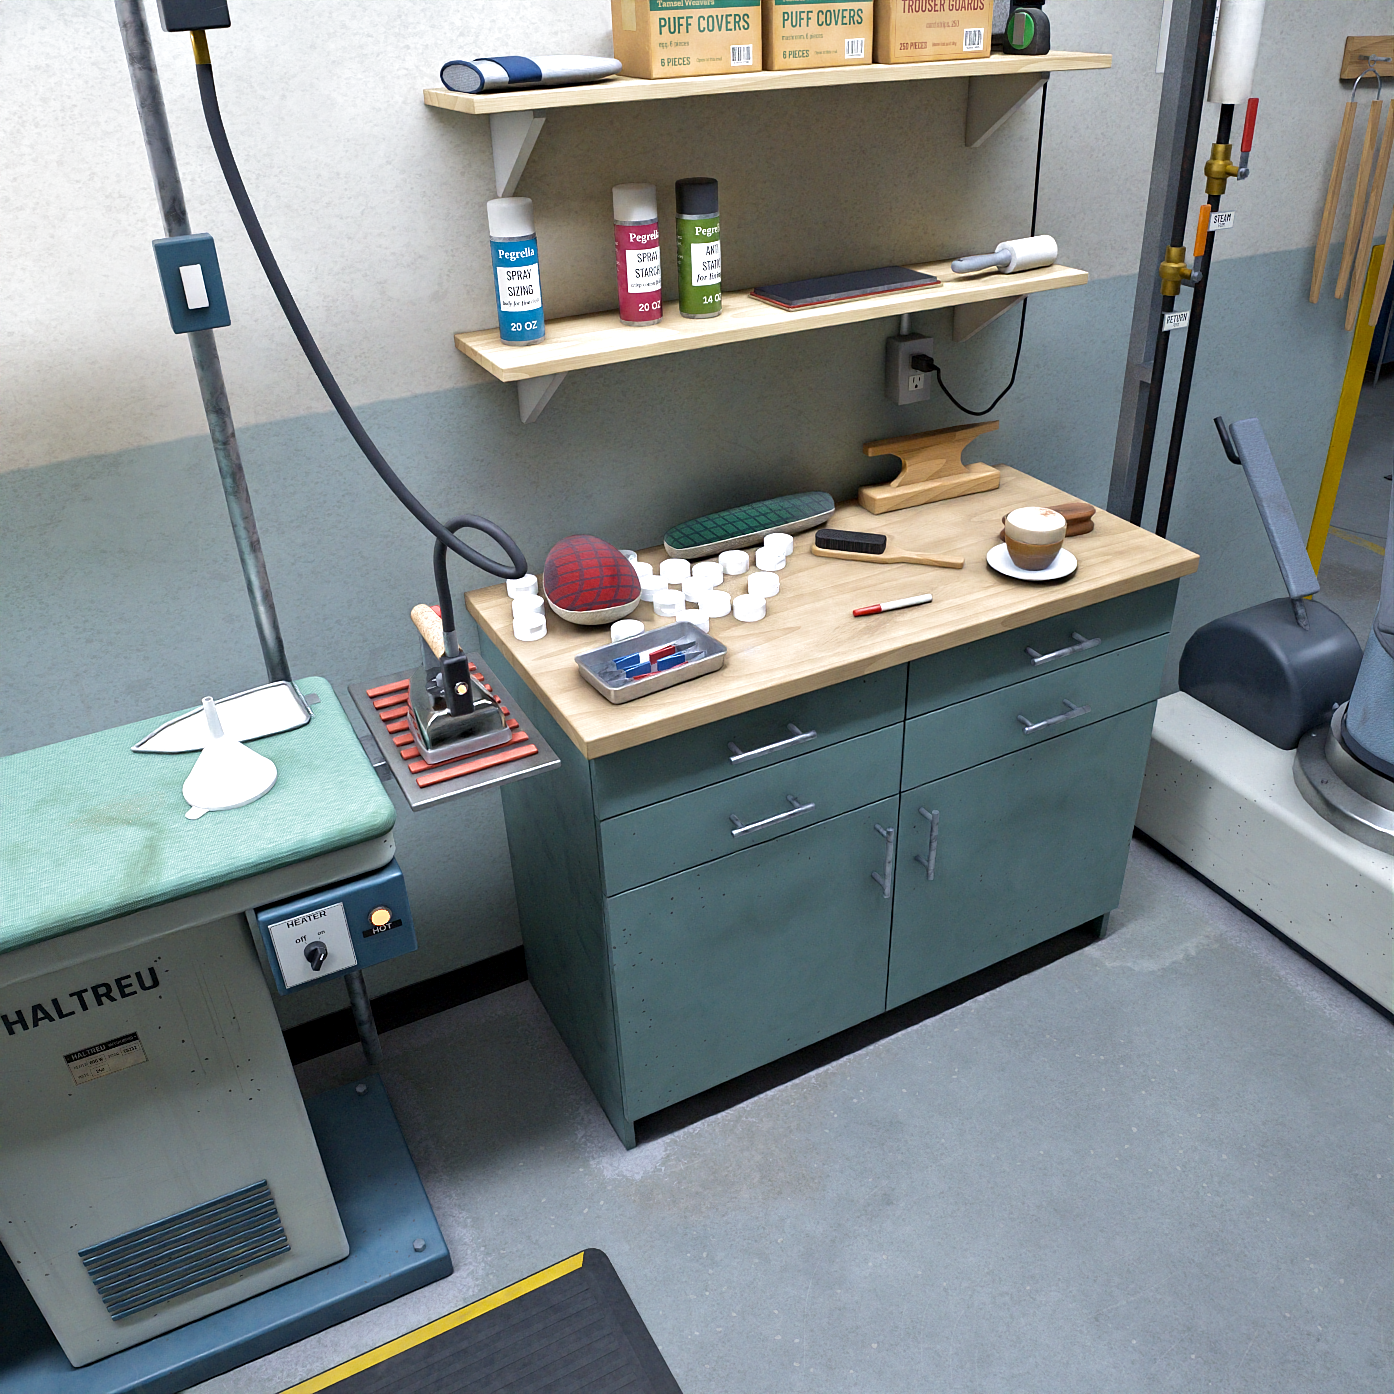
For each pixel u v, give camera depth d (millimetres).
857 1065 2247
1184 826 2624
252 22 1509
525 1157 2093
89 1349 1697
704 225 1766
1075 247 2289
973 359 2295
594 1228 1968
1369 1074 2173
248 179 1590
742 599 1903
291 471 1792
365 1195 1964
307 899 1460
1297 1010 2316
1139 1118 2116
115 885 1351
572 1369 1751
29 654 1729
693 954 1925
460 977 2379
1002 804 2123
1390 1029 2262
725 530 2069
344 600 1923
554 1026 2356
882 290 1930
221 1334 1757
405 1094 2220
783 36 1664
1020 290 1993
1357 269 2612
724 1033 2049
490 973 2411
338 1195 1965
